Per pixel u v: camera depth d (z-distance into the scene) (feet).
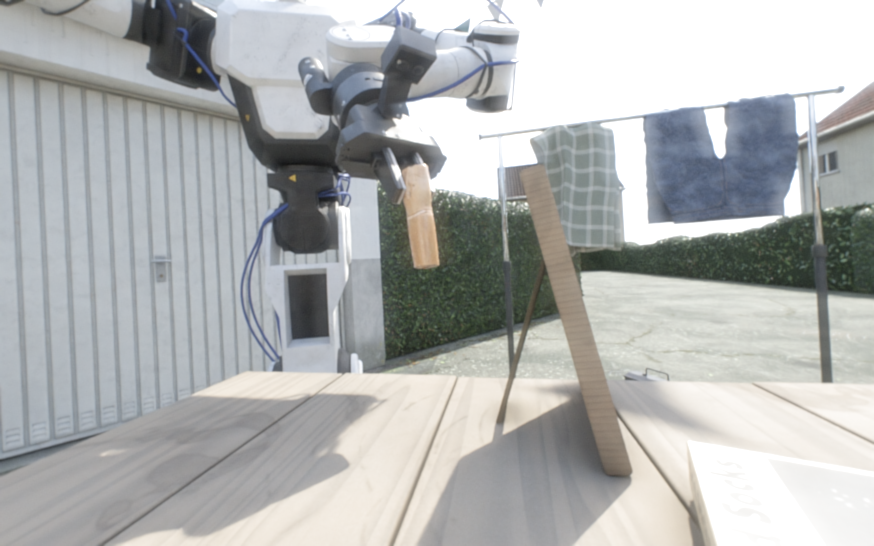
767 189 4.465
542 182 0.731
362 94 1.265
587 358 0.704
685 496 0.627
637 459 0.745
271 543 0.567
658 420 0.917
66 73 6.102
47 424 5.930
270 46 2.038
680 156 4.710
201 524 0.618
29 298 5.849
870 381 7.073
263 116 2.113
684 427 0.873
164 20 2.099
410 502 0.649
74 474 0.799
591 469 0.718
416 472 0.744
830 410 0.921
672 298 21.425
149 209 7.004
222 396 1.264
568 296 0.715
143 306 6.848
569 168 4.935
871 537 0.395
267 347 8.381
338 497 0.673
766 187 4.471
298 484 0.720
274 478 0.746
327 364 2.266
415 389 1.238
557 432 0.878
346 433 0.933
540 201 0.733
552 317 16.612
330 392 1.252
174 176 7.270
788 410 0.935
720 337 11.258
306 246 2.334
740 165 4.548
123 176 6.723
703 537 0.496
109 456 0.873
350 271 9.439
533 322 15.554
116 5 1.881
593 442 0.822
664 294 23.702
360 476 0.737
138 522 0.632
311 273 2.372
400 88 1.203
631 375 7.227
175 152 7.298
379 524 0.597
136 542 0.584
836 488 0.483
